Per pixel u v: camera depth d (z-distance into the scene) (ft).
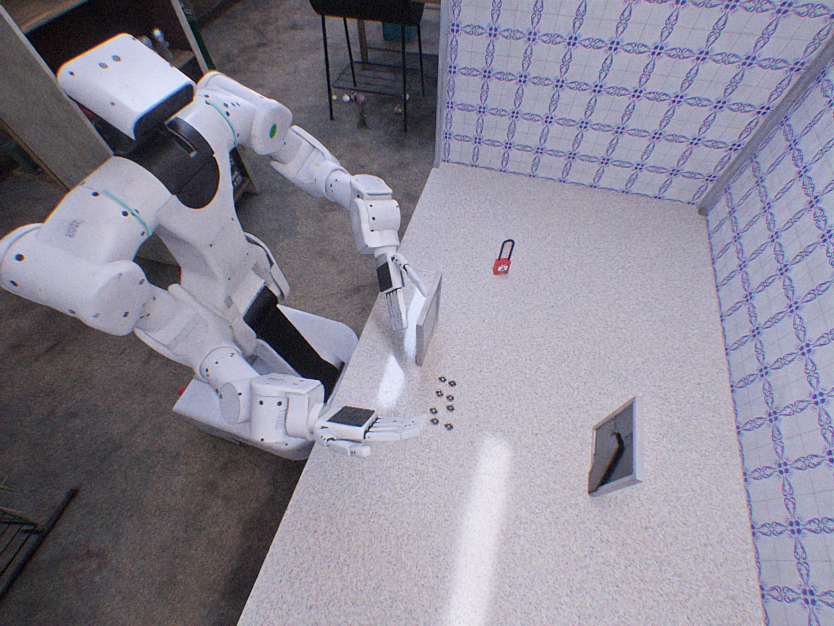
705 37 2.875
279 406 2.005
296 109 9.722
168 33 5.584
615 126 3.572
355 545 2.406
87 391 5.712
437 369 3.042
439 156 4.313
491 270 3.571
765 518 2.328
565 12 2.994
